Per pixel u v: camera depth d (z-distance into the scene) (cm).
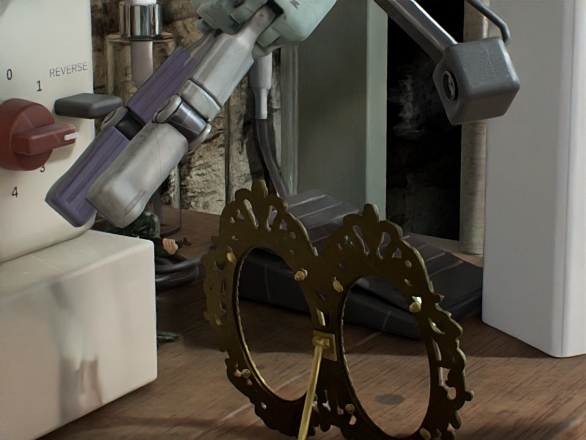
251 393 71.1
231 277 69.5
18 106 67.6
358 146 149.9
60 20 70.8
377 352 81.1
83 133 73.1
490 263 84.5
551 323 80.2
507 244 82.9
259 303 89.1
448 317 61.1
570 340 80.1
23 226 70.3
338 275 64.7
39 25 69.6
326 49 149.6
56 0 70.4
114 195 51.1
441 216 196.1
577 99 77.2
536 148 79.7
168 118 52.0
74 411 70.5
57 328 68.8
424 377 77.5
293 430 69.8
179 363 79.4
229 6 55.4
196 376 77.6
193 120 52.2
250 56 54.3
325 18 149.0
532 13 78.7
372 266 63.1
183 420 72.0
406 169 190.2
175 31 143.8
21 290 66.6
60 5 70.7
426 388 76.0
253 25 54.6
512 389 75.9
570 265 79.1
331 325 65.9
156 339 82.4
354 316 84.4
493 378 77.4
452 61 57.5
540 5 78.0
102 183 51.1
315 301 66.1
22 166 67.7
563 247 78.9
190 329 84.6
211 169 154.6
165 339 82.3
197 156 152.6
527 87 79.8
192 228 105.0
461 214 132.1
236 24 56.1
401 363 79.5
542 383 76.7
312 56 150.6
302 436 66.2
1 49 67.7
